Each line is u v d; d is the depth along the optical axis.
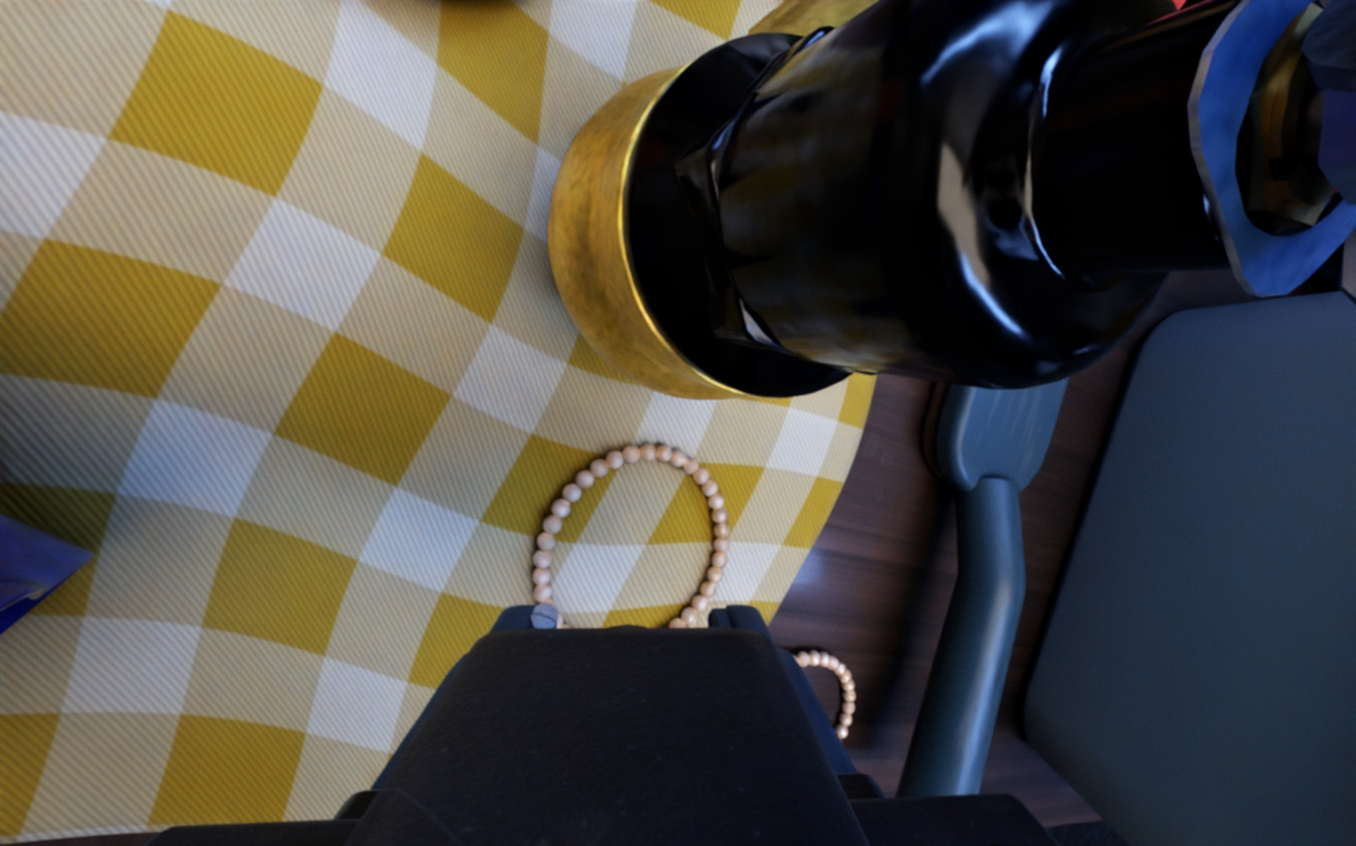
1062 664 0.267
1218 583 0.221
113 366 0.123
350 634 0.151
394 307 0.143
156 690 0.135
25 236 0.114
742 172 0.064
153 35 0.117
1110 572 0.258
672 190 0.077
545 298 0.158
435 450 0.152
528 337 0.158
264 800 0.149
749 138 0.063
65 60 0.112
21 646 0.124
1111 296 0.052
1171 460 0.247
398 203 0.140
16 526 0.091
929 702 0.213
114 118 0.116
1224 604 0.217
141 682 0.134
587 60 0.152
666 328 0.084
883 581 0.232
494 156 0.146
